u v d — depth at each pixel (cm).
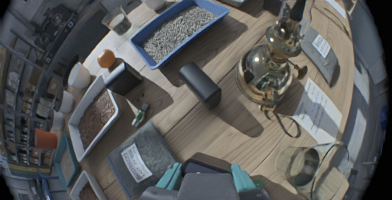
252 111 20.0
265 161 16.8
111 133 25.9
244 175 11.0
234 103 21.2
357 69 57.9
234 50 24.1
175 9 29.5
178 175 12.3
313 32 16.9
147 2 30.6
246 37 24.3
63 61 128.4
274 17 24.1
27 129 78.6
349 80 12.9
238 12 27.1
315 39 16.1
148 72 27.9
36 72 81.0
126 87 25.1
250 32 24.5
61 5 66.5
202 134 21.1
